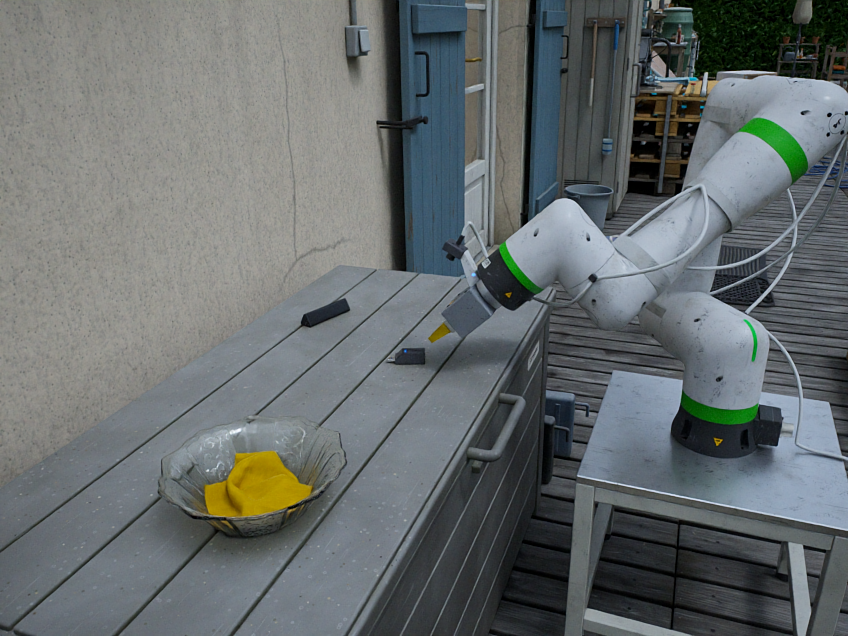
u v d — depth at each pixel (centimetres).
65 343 113.3
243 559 83.0
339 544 85.2
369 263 219.5
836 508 116.4
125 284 124.0
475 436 110.6
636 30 444.6
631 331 296.4
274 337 141.9
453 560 113.2
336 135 189.9
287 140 167.5
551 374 261.4
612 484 124.0
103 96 114.6
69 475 99.1
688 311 133.0
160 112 127.1
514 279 116.1
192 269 140.6
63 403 114.3
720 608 156.4
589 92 432.4
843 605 156.6
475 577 129.4
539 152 400.4
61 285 111.2
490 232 406.1
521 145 388.7
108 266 119.9
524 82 376.8
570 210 112.6
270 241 165.8
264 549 84.5
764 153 112.0
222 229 148.1
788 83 117.0
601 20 418.3
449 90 246.8
